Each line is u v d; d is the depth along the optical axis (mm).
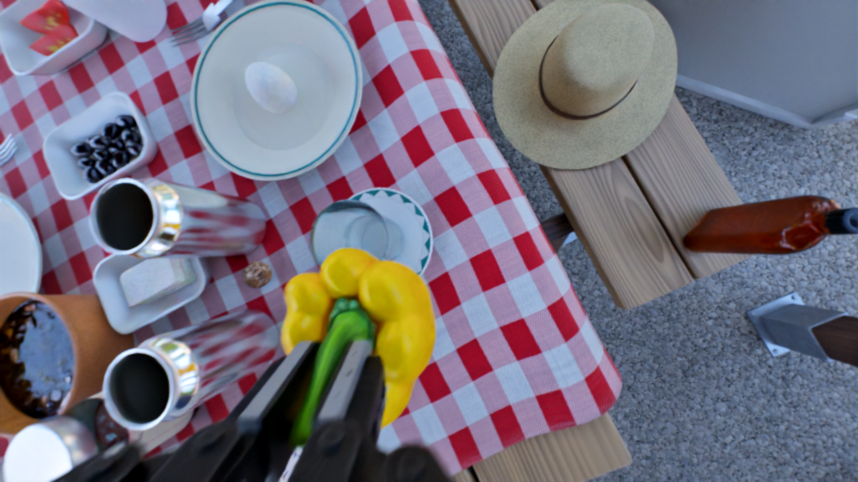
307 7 311
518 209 304
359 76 301
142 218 260
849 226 340
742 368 916
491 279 290
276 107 302
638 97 560
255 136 333
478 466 295
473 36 626
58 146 353
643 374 953
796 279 904
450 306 302
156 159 357
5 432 302
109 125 346
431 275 306
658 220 574
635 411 953
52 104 380
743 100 917
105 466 60
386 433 307
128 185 236
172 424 298
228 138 328
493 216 293
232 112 336
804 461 887
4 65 393
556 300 287
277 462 79
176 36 358
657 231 561
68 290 368
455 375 299
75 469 61
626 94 547
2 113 391
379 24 312
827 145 905
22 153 384
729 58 827
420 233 294
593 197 578
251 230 303
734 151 938
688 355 937
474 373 296
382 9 314
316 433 67
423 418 302
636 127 560
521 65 592
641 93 561
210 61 327
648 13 566
